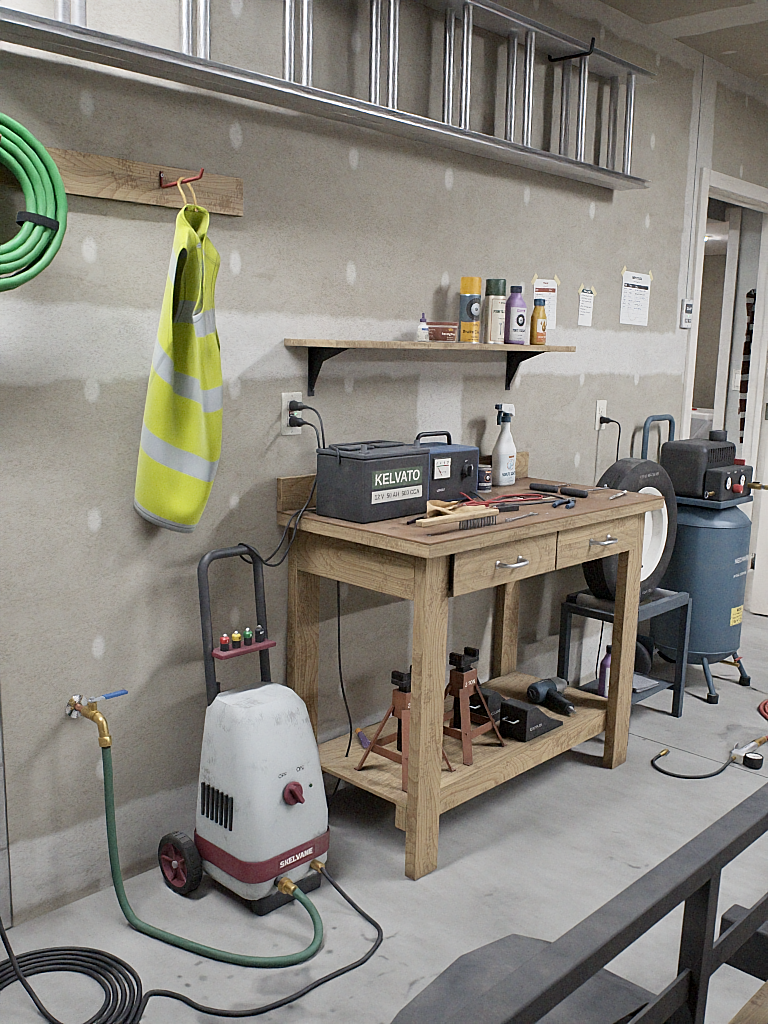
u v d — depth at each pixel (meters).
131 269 2.243
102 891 2.426
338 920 2.337
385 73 2.725
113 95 2.146
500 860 2.631
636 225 3.798
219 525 2.536
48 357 2.128
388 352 2.897
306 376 2.678
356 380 2.818
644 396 4.031
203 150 2.335
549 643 3.775
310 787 2.403
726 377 5.433
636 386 3.972
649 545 3.605
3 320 2.043
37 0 1.992
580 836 2.771
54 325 2.127
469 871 2.572
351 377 2.802
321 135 2.592
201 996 2.049
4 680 2.162
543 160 3.079
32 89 2.013
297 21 2.479
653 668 4.239
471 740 2.922
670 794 3.046
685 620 3.612
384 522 2.540
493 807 2.932
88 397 2.212
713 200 5.213
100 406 2.237
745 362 5.160
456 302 3.087
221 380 2.237
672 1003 1.141
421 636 2.404
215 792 2.335
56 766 2.288
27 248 1.949
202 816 2.394
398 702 2.649
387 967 2.165
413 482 2.630
